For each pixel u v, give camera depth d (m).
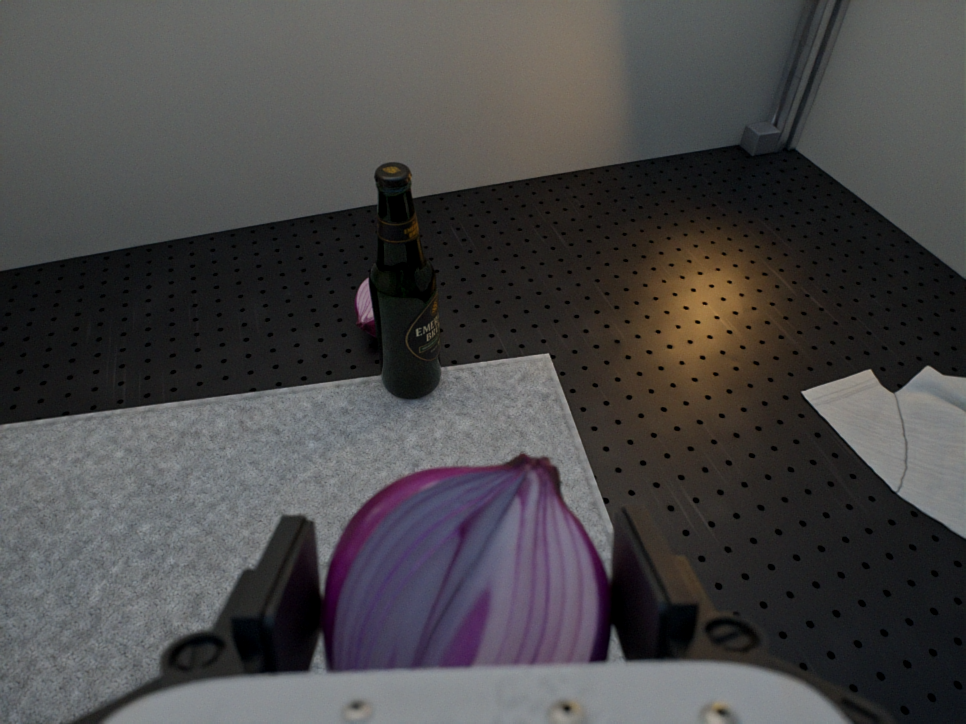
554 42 0.813
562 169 0.950
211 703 0.083
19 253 0.772
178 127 0.735
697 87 0.928
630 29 0.834
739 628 0.120
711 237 0.851
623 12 0.815
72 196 0.748
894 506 0.575
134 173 0.754
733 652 0.111
